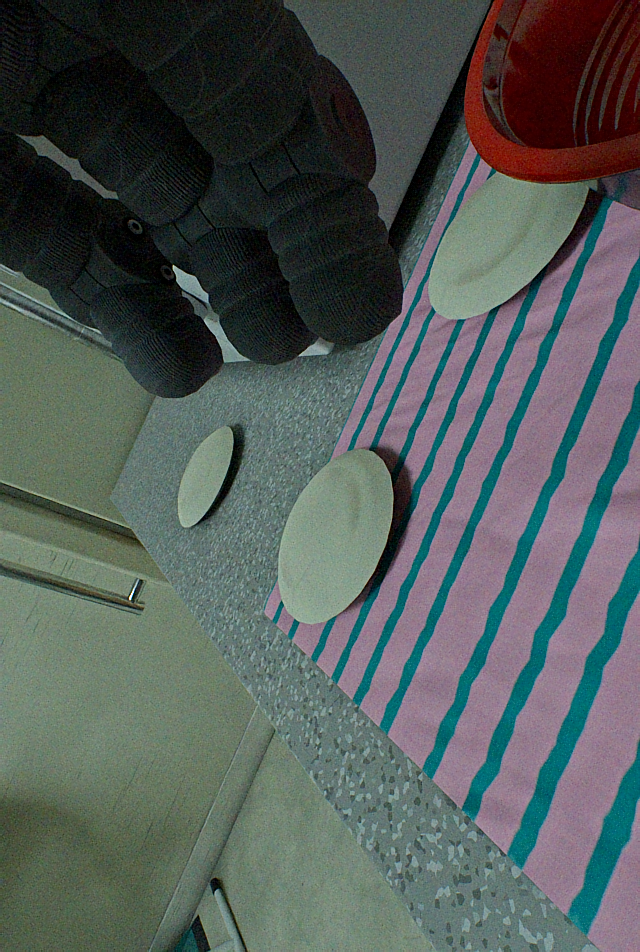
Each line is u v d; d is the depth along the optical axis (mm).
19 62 57
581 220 223
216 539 403
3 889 1518
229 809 1778
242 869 1675
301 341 83
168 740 1666
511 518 195
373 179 324
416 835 178
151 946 1729
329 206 62
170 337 85
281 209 64
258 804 1734
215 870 1780
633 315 186
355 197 63
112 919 1671
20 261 79
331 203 62
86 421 749
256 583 329
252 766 1791
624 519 161
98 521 786
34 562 1435
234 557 367
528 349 220
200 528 437
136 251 83
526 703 164
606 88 195
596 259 209
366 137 67
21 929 1555
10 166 73
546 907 139
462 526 213
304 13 293
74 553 767
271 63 54
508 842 152
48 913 1582
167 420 658
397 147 328
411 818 182
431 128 337
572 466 183
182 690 1663
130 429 775
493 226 243
